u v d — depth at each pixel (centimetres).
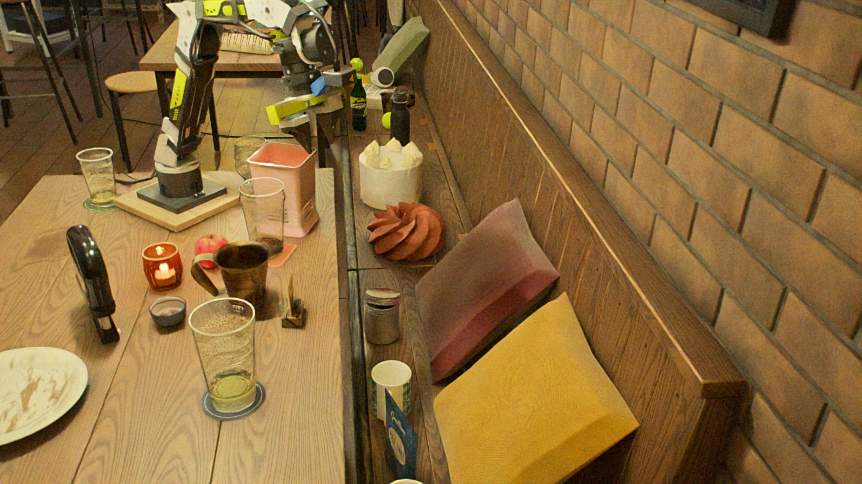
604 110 136.4
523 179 172.9
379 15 690.3
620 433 109.6
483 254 162.4
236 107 444.6
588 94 144.7
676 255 108.3
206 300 128.5
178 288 131.6
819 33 75.1
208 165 365.2
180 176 154.5
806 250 78.3
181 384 108.7
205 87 143.8
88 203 160.4
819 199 76.6
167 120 148.5
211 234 138.0
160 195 157.7
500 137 195.9
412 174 224.4
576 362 121.6
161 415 102.9
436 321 161.1
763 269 86.3
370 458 136.4
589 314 129.0
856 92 70.8
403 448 123.1
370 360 161.5
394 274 193.9
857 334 71.9
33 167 356.7
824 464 77.0
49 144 383.2
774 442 85.6
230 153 379.9
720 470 98.3
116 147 382.5
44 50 519.2
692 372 92.1
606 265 123.0
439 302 163.7
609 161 133.9
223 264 125.9
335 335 120.4
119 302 127.3
